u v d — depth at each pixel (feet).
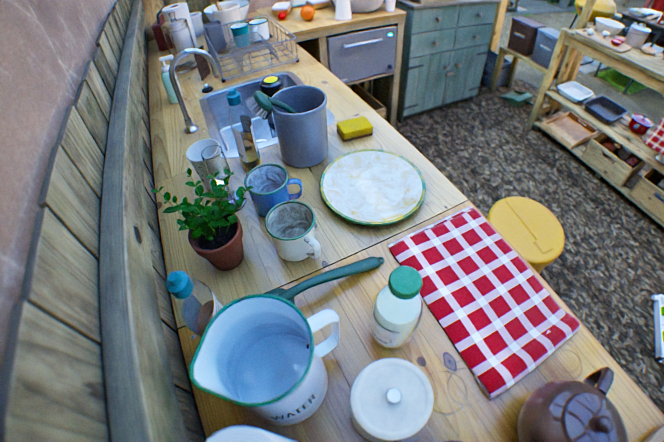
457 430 1.353
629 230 5.503
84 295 0.955
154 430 0.774
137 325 1.007
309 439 1.369
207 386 1.030
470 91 8.353
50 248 0.854
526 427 1.169
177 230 2.265
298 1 5.861
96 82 1.815
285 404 1.127
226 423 1.416
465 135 7.676
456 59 7.329
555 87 7.182
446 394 1.479
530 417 1.177
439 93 7.869
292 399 1.131
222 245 1.886
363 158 2.635
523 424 1.196
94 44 2.310
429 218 2.260
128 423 0.760
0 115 0.923
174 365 1.491
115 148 1.653
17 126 1.010
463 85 8.064
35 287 0.715
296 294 1.752
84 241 1.091
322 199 2.417
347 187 2.470
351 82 6.081
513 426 1.330
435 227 2.168
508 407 1.396
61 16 1.707
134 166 1.729
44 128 1.217
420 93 7.576
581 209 5.953
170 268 2.048
